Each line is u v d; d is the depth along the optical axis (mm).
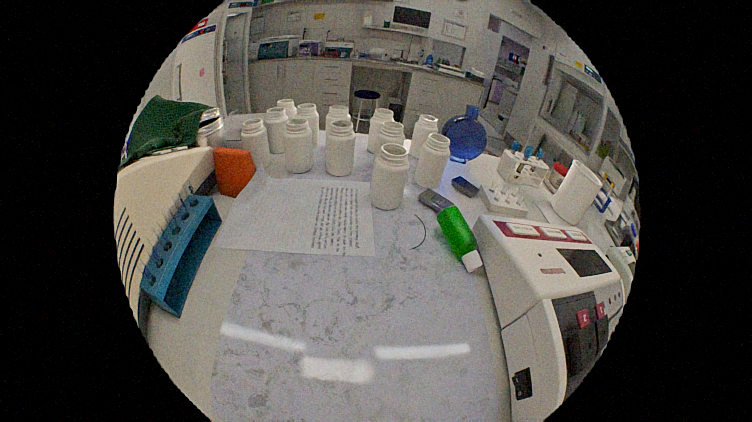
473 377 168
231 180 289
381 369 172
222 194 308
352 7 2087
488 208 361
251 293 205
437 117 2656
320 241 269
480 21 2100
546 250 223
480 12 1985
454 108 2557
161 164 171
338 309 211
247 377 142
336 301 217
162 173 176
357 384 159
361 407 143
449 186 402
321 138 474
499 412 136
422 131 413
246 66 1913
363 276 243
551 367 110
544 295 156
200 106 306
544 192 460
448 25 2226
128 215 115
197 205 223
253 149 335
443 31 2302
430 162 346
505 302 203
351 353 180
